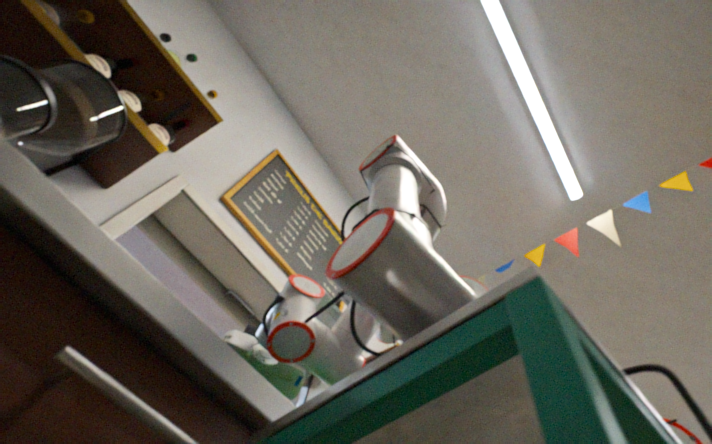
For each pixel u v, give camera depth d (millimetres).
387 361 348
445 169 2592
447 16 2183
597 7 2162
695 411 315
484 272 2965
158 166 1317
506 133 2482
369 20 2193
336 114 2430
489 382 355
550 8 2165
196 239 1440
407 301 456
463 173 2605
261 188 1764
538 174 2607
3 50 943
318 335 694
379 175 752
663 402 3620
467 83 2345
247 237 1552
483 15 2181
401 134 2486
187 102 1315
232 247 1456
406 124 2457
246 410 477
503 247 2865
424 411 373
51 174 988
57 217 373
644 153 2540
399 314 462
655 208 2719
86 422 346
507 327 285
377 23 2199
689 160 2561
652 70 2310
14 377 318
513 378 353
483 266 2941
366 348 557
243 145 1818
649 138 2495
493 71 2314
